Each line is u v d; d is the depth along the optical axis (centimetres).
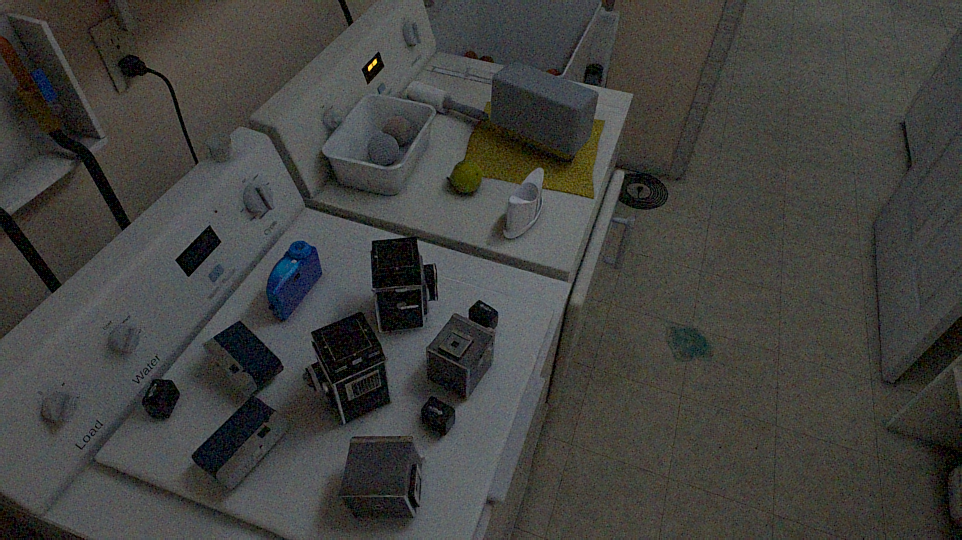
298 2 148.1
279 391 96.5
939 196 215.5
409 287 96.7
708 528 177.2
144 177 117.5
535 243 123.4
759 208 272.2
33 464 82.5
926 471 191.7
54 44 86.6
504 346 103.8
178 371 98.3
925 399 186.2
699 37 237.6
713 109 324.3
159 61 113.4
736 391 208.3
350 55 137.8
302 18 151.3
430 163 139.6
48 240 102.0
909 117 310.5
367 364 85.8
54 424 84.5
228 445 84.5
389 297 97.9
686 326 226.3
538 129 134.0
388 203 129.9
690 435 196.7
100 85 103.2
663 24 238.7
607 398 204.7
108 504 86.0
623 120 153.9
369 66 144.0
